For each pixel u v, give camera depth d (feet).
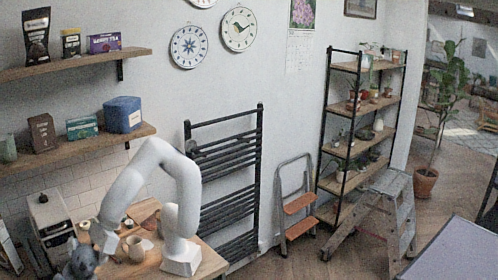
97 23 3.766
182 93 5.162
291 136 7.605
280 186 7.522
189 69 5.118
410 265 3.152
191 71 5.158
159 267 3.654
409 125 9.809
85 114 4.042
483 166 13.311
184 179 2.998
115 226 2.860
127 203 2.761
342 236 7.511
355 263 7.792
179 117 5.257
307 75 7.378
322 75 7.808
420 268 3.101
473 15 28.722
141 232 4.304
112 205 2.695
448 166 13.350
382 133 9.637
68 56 3.193
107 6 3.784
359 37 8.618
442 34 33.094
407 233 7.475
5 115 3.119
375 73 9.937
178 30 4.659
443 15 32.169
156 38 4.516
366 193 6.782
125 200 2.746
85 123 3.678
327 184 8.860
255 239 7.319
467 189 11.271
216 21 5.191
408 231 7.552
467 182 11.834
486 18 25.460
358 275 7.353
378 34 9.431
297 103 7.407
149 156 2.986
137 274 3.501
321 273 7.484
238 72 5.887
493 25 27.584
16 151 3.013
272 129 7.041
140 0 4.113
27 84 3.268
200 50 5.111
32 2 2.960
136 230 4.312
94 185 4.390
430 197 10.839
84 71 3.852
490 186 7.469
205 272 3.686
